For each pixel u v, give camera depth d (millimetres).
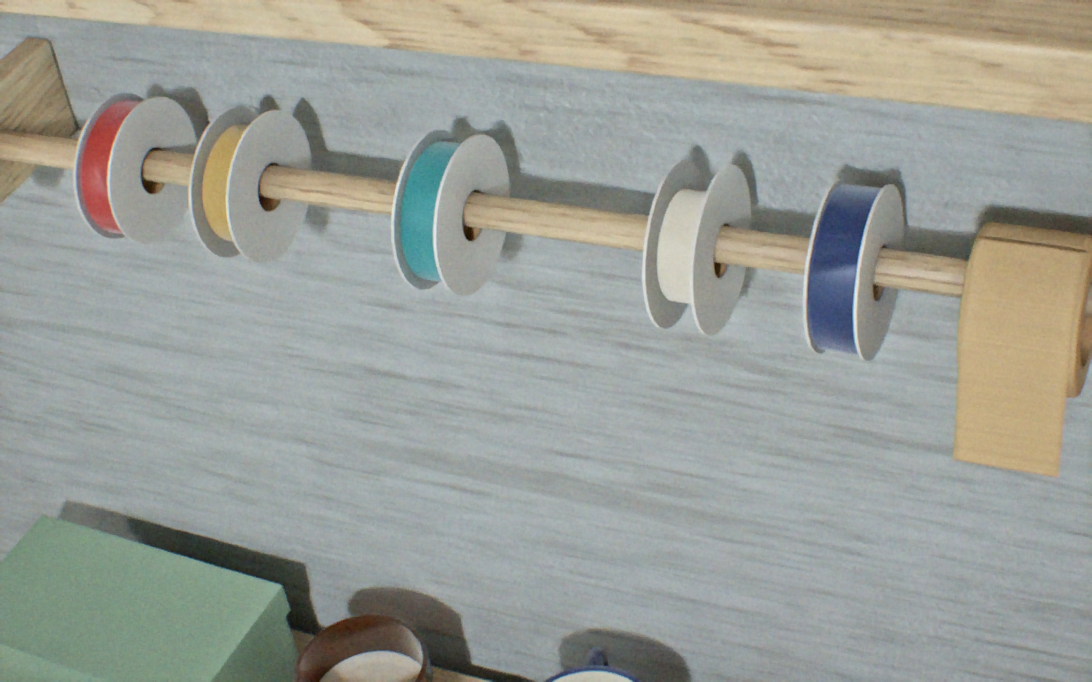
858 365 874
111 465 1185
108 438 1167
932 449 887
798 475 934
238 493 1144
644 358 928
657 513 995
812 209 829
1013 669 958
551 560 1057
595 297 916
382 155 916
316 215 962
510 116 868
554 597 1077
